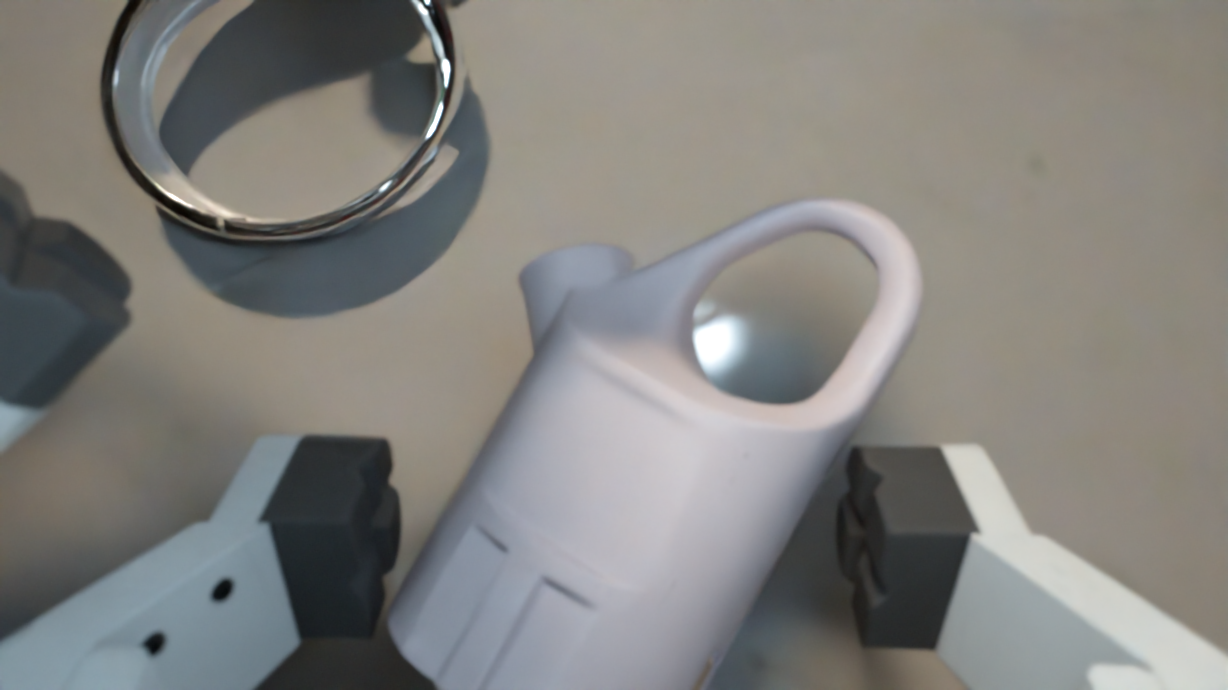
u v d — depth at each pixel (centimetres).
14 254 6.7
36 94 18.5
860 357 9.8
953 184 17.2
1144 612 8.0
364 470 9.9
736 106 17.5
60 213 18.3
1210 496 16.7
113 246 18.2
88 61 18.4
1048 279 17.0
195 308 18.0
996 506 9.3
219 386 17.9
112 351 18.1
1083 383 16.9
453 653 9.1
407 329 17.8
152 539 17.9
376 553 10.2
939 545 9.1
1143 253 16.9
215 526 9.0
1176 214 16.9
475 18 17.9
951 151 17.2
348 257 17.9
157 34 17.4
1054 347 17.0
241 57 18.2
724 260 10.9
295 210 18.0
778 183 17.4
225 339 18.0
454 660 9.0
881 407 17.1
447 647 9.3
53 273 6.8
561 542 9.1
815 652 17.0
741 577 9.4
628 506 9.0
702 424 8.9
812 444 9.4
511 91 17.8
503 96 17.8
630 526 8.9
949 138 17.2
